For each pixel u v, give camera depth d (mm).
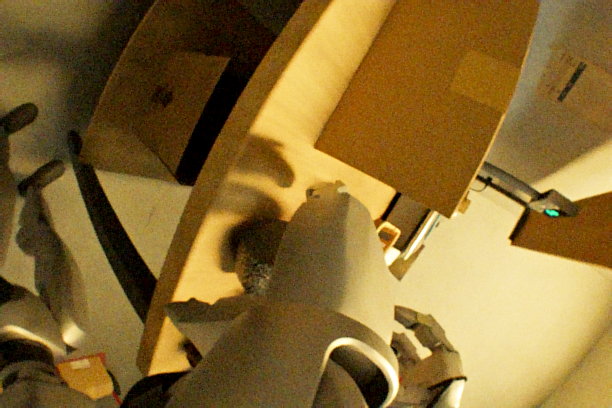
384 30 205
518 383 1304
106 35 557
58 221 738
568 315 1211
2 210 207
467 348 1568
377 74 210
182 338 241
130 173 629
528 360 1309
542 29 230
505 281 1507
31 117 489
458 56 173
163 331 211
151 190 1046
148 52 482
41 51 418
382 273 119
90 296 998
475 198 1672
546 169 644
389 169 204
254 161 191
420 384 253
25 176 563
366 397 79
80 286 379
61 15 400
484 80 163
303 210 127
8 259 584
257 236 210
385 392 72
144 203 1048
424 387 237
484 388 1433
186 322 110
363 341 62
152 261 1248
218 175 183
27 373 137
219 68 412
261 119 173
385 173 206
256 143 182
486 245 1606
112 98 481
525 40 141
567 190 644
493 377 1419
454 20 172
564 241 536
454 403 210
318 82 193
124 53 440
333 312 68
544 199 505
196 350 234
